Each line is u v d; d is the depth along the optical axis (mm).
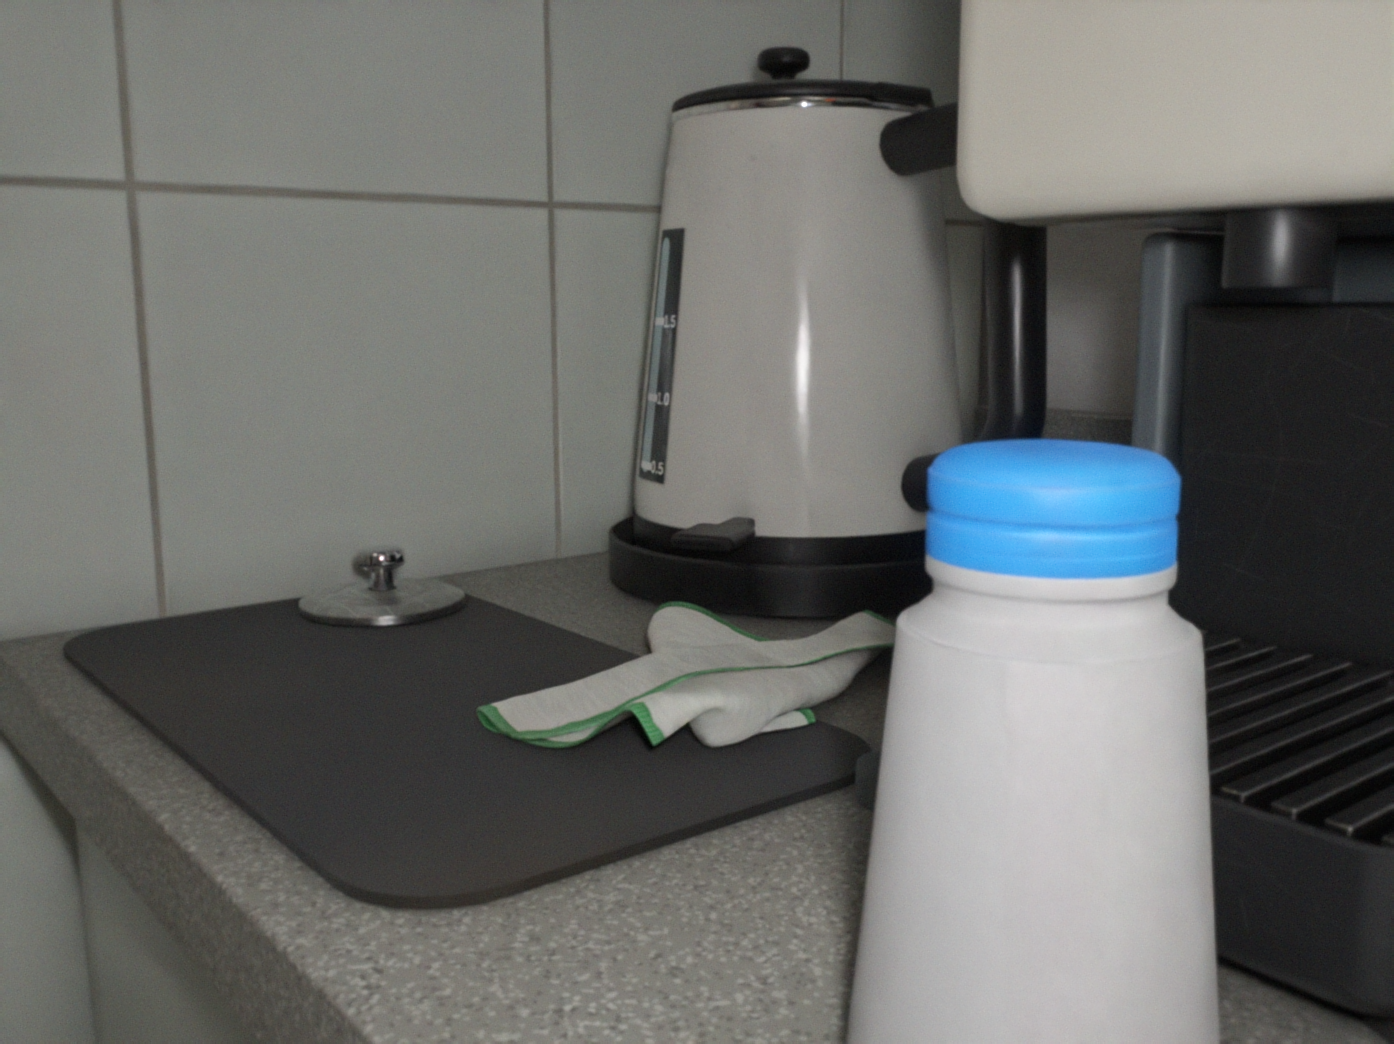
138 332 545
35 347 521
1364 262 414
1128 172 281
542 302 661
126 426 546
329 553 608
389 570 546
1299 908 235
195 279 555
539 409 668
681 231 568
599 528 701
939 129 520
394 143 602
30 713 455
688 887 300
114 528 548
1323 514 341
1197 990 199
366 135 593
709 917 286
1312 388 340
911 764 203
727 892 298
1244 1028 242
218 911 307
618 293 689
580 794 347
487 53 625
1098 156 285
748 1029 242
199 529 570
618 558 596
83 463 537
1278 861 237
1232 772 262
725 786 353
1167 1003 195
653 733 356
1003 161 305
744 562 556
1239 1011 248
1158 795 192
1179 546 376
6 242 510
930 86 813
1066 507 188
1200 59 264
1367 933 226
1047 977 191
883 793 212
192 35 542
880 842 212
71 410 532
